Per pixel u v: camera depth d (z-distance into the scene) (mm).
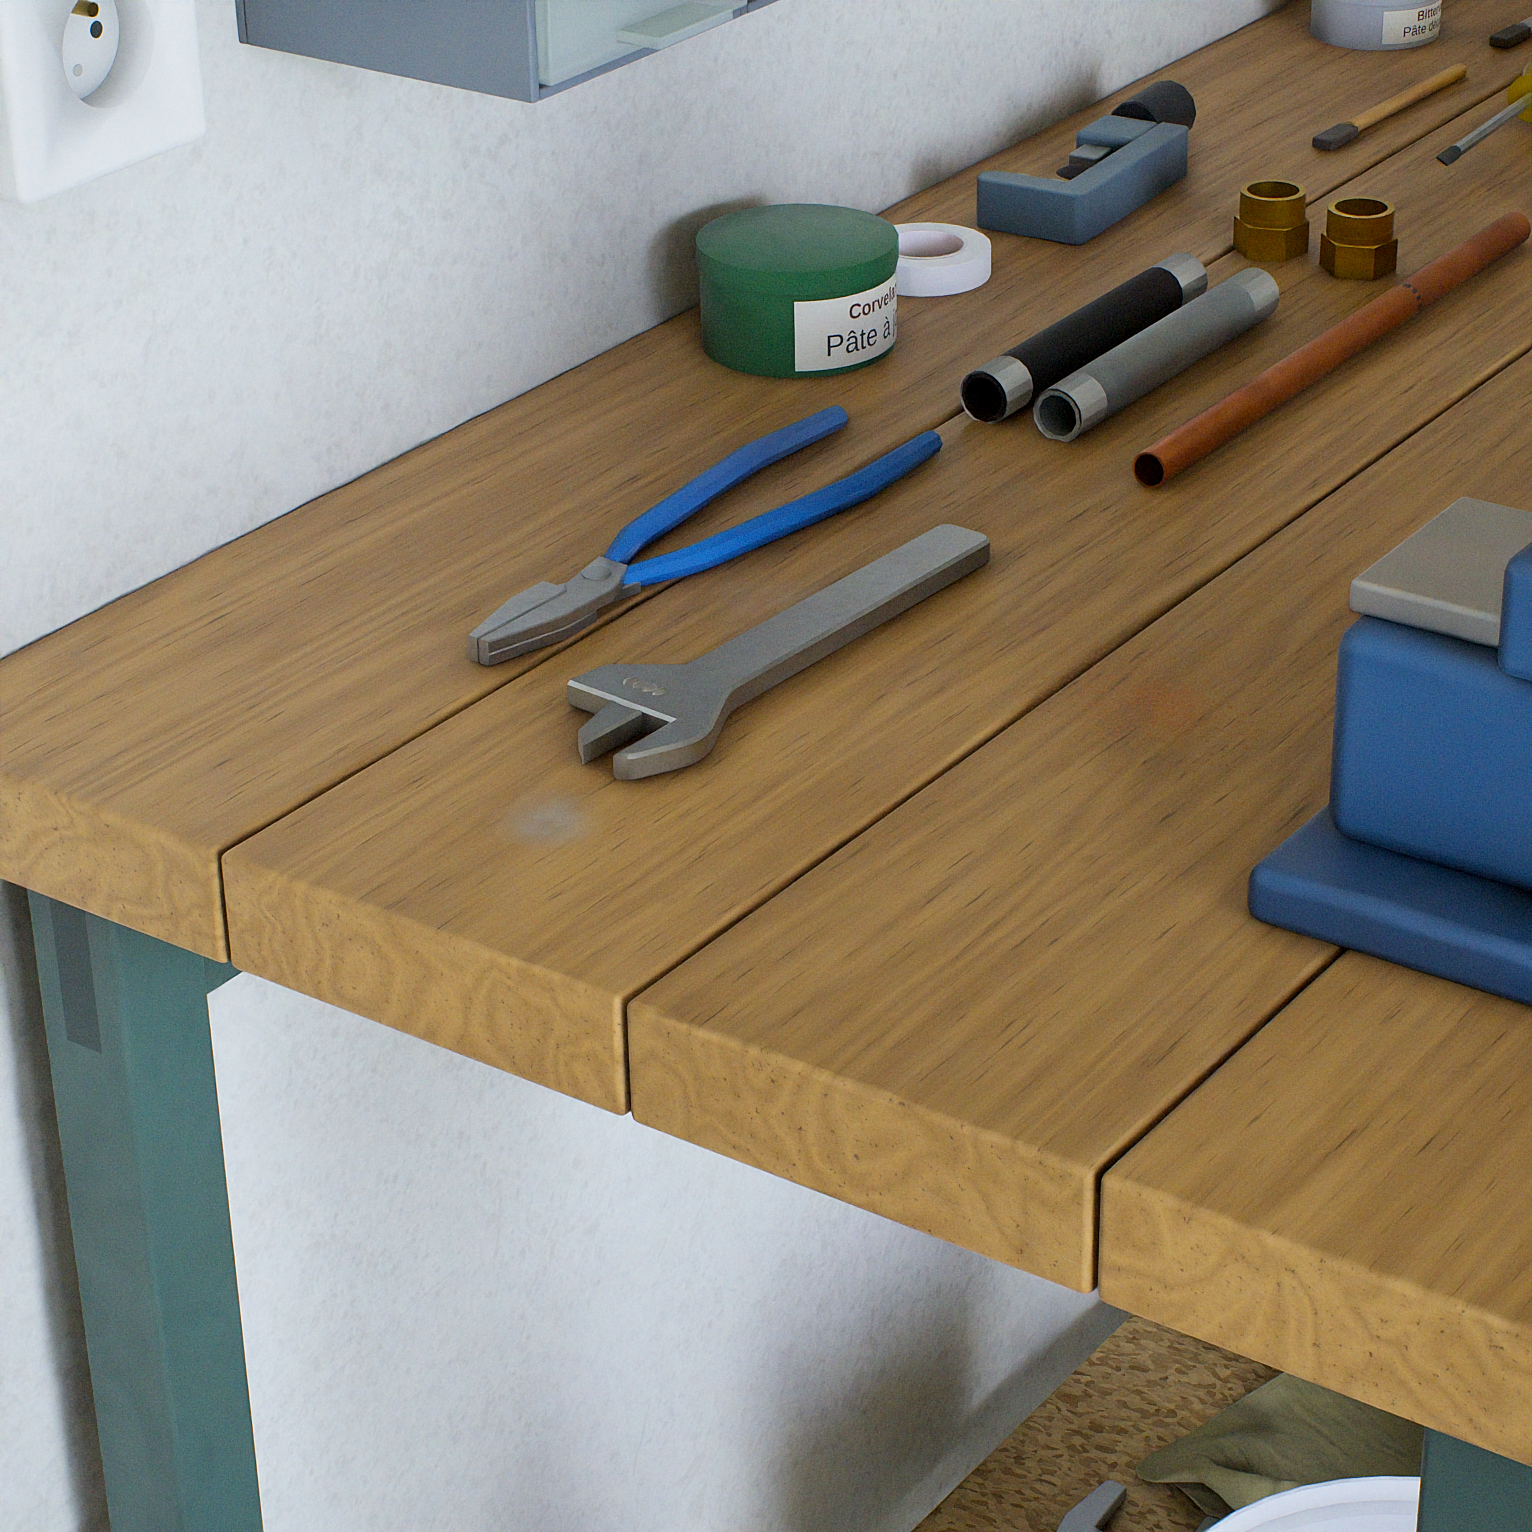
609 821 1089
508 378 1383
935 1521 1865
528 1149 1532
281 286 1263
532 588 1212
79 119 1110
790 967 1012
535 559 1255
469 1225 1511
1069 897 1044
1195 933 1024
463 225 1337
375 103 1279
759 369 1399
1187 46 1755
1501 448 1324
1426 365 1396
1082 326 1388
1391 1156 925
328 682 1175
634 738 1136
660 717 1128
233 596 1233
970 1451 1964
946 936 1026
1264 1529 1561
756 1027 985
